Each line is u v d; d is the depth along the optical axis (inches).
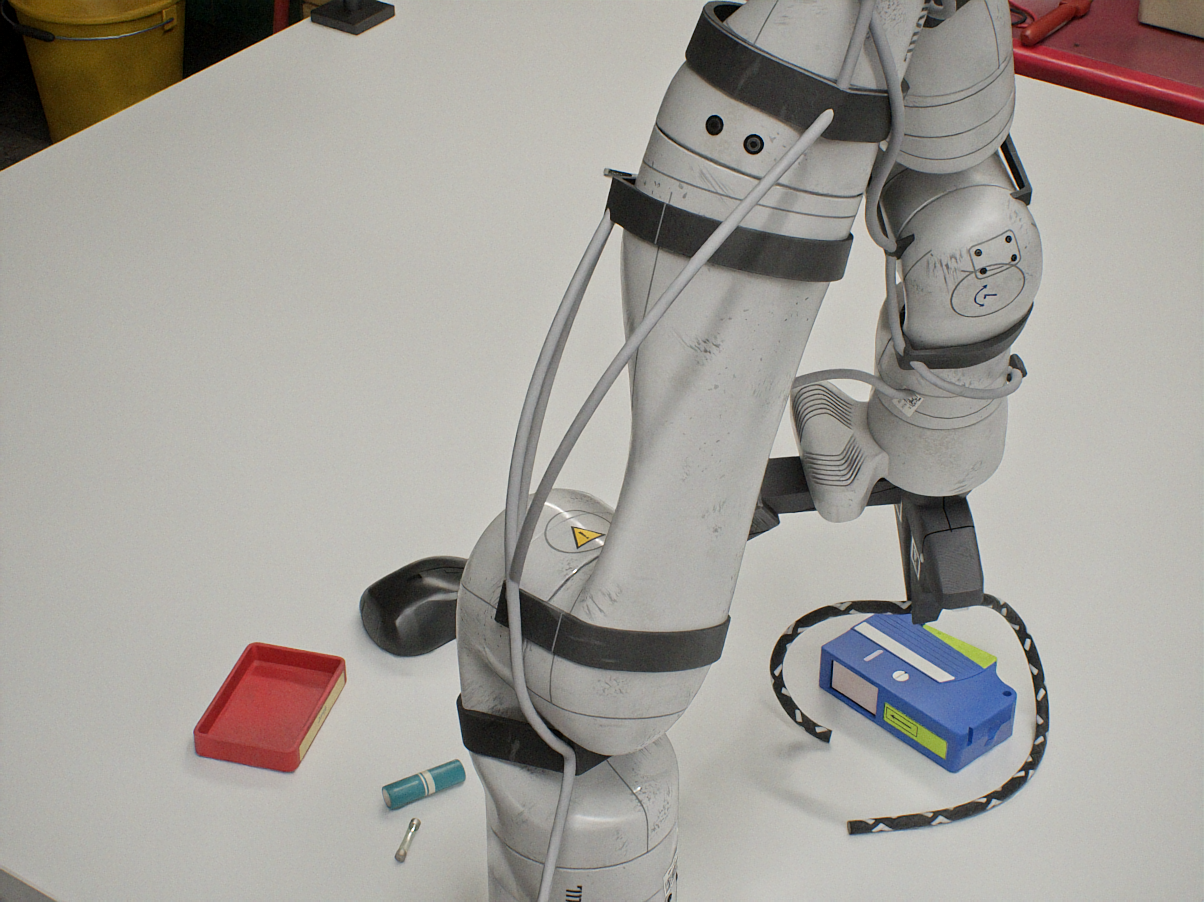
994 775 57.32
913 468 50.77
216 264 77.96
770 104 37.64
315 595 63.25
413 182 82.69
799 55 37.42
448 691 59.96
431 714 59.23
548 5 95.21
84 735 58.60
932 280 45.59
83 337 74.18
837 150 38.20
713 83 38.04
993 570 64.10
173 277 77.26
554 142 85.21
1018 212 45.57
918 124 43.23
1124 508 66.47
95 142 85.28
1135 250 78.61
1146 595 63.18
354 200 81.61
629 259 39.62
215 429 69.87
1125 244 78.94
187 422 70.18
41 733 58.66
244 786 57.05
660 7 95.03
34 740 58.45
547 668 41.03
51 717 59.16
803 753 57.99
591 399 37.09
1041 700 58.54
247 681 60.11
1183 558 64.53
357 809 56.38
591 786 43.96
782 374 40.01
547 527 42.22
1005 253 45.25
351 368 72.64
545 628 40.89
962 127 43.24
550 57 91.15
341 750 58.12
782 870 54.66
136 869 54.73
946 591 51.76
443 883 54.33
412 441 69.32
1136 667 60.69
